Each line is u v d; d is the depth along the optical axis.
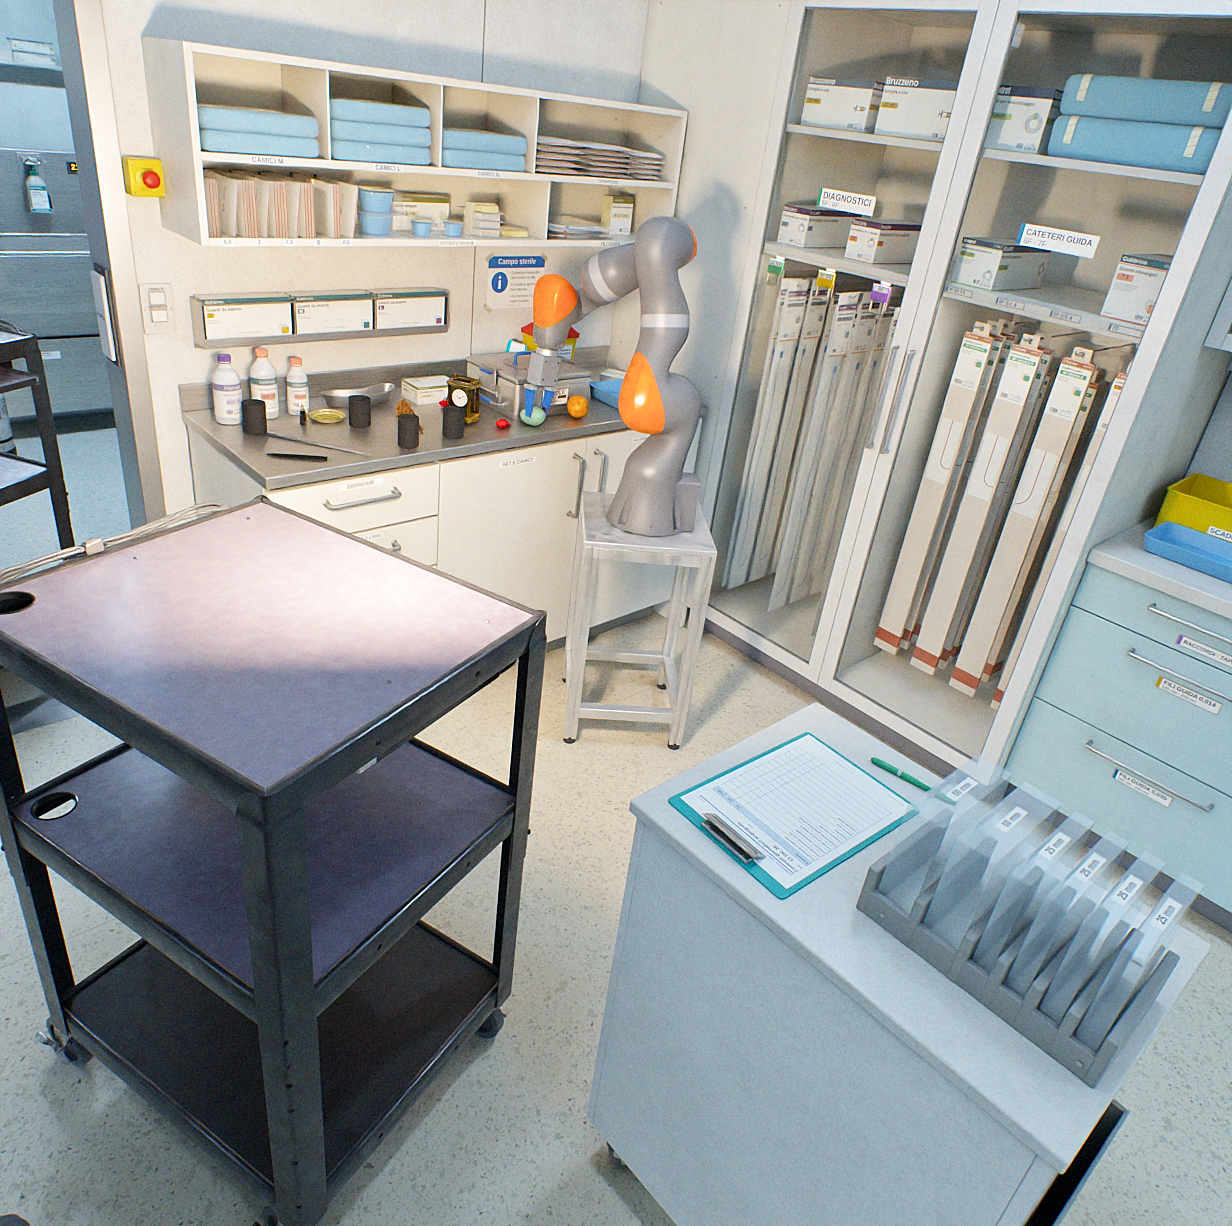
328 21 2.372
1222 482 2.658
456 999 1.800
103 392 4.618
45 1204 1.573
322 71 2.184
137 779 1.564
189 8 2.157
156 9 2.115
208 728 1.115
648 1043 1.461
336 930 1.337
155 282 2.358
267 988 1.173
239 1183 1.638
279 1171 1.383
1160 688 2.393
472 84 2.426
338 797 1.584
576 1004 2.044
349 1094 1.607
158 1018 1.690
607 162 2.869
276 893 1.080
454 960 1.880
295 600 1.408
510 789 1.643
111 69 2.106
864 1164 1.152
